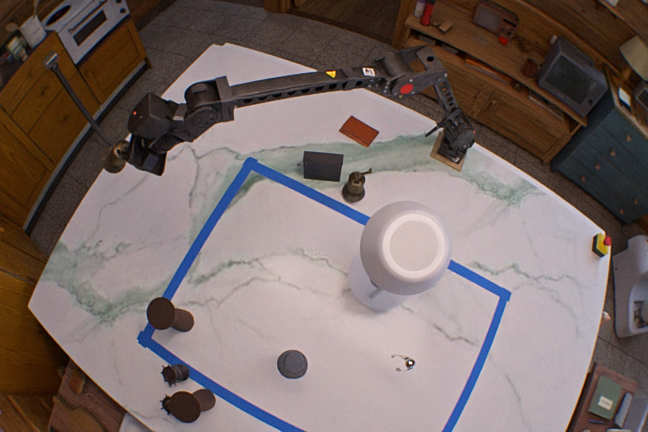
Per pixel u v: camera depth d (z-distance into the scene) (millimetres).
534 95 1651
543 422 776
